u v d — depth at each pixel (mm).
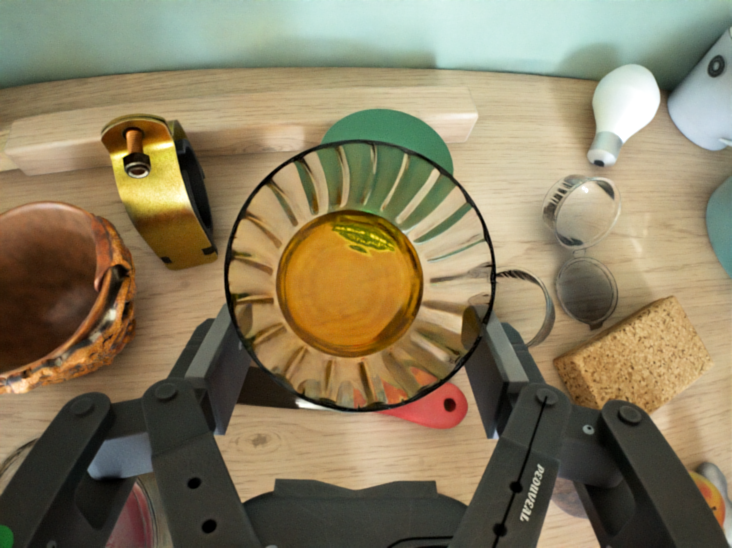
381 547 63
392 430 259
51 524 64
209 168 314
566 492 224
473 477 253
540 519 61
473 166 339
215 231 296
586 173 349
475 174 336
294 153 326
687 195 355
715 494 209
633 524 72
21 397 241
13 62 308
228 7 301
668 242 333
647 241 331
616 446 80
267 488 240
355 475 248
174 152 216
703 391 288
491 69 386
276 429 253
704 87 340
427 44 354
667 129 384
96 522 80
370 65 372
